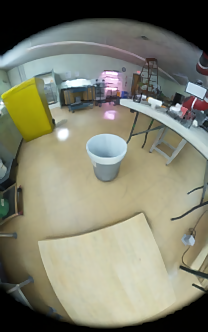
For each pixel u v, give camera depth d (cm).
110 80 342.3
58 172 99.6
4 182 71.1
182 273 27.6
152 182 93.8
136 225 58.1
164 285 21.2
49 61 123.0
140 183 93.0
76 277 31.6
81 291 23.4
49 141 140.4
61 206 76.3
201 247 38.9
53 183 90.6
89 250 46.7
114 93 433.3
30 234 54.3
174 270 33.4
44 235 57.1
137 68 299.2
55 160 111.3
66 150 123.1
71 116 216.6
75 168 103.5
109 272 36.1
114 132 153.7
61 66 172.7
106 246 49.0
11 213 52.2
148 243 48.6
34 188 85.1
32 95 80.4
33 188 85.0
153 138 150.1
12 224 54.5
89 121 185.5
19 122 104.8
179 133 32.5
